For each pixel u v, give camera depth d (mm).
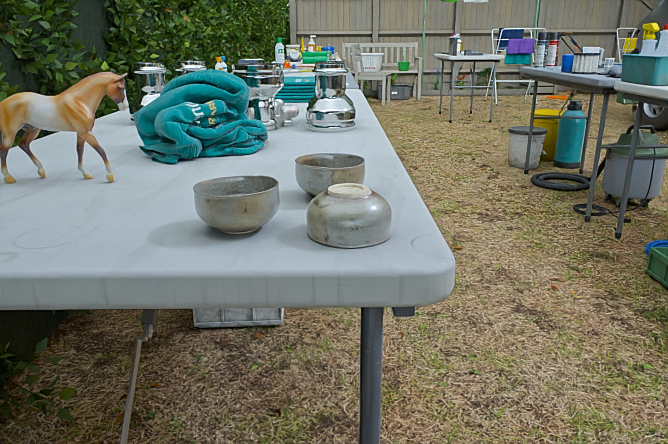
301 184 673
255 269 485
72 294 485
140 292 485
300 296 486
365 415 619
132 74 2399
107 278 481
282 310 1829
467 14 9240
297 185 759
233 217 541
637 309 1949
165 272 481
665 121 5388
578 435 1318
